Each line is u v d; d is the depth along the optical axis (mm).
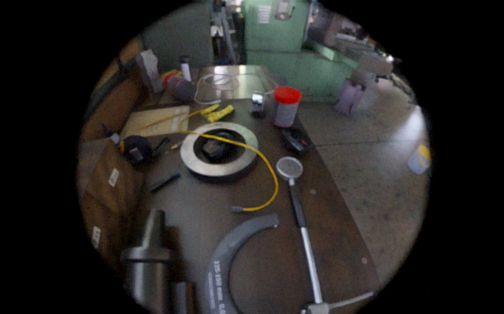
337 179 1454
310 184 349
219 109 520
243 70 754
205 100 554
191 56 767
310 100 2327
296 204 293
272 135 448
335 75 2102
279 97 405
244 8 1537
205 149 352
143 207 293
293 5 1425
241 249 259
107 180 220
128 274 164
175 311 170
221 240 266
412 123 2294
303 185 346
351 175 1493
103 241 188
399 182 1466
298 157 399
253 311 203
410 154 1763
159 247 203
